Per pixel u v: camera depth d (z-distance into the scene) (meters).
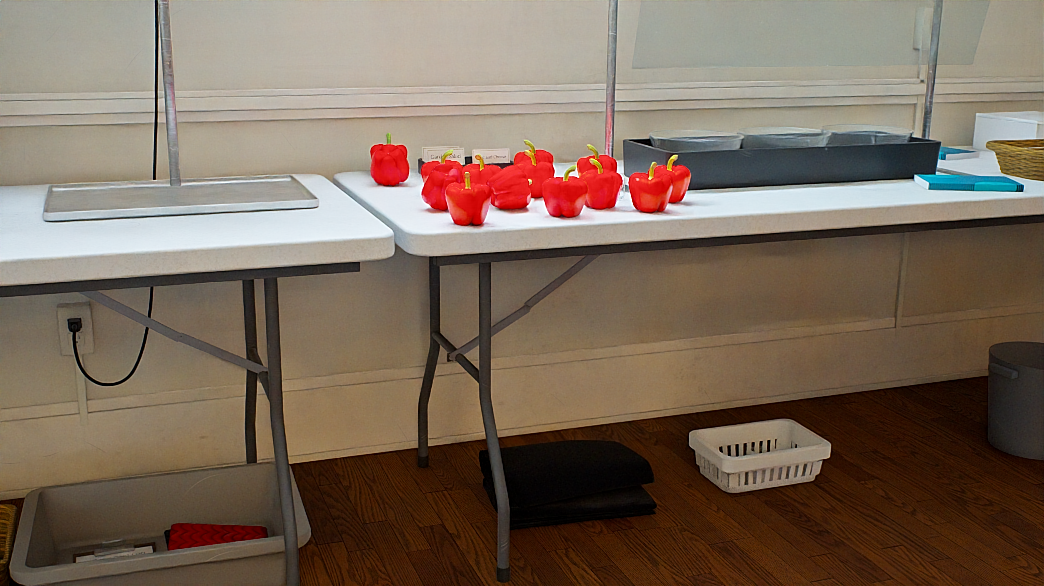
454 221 2.052
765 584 2.288
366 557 2.382
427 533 2.492
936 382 3.519
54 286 1.848
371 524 2.532
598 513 2.555
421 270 2.870
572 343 3.068
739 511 2.615
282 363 2.803
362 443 2.913
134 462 2.722
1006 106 3.381
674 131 3.022
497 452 2.277
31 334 2.584
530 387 3.041
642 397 3.170
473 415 3.003
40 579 2.050
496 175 2.199
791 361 3.317
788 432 2.901
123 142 2.553
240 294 2.726
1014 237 3.512
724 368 3.242
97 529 2.428
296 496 2.365
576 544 2.448
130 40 2.508
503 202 2.185
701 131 3.050
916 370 3.487
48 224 2.028
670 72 2.977
